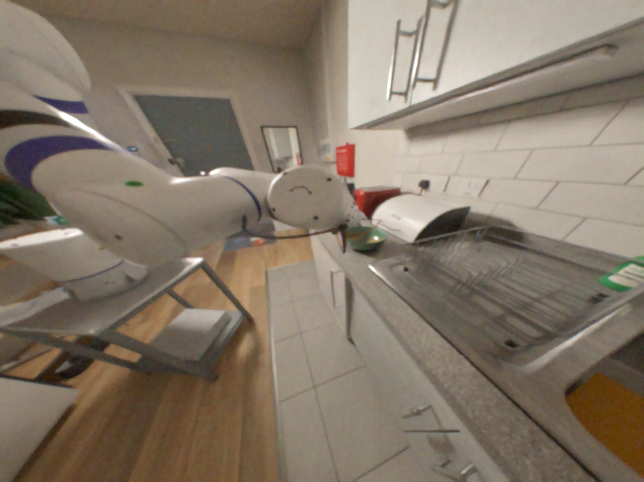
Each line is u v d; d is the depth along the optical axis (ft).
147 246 0.450
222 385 2.816
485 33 0.959
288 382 2.815
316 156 7.270
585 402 0.982
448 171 2.341
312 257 6.454
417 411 1.124
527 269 1.418
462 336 0.971
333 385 2.751
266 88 5.597
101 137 0.584
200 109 5.405
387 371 1.812
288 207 0.636
